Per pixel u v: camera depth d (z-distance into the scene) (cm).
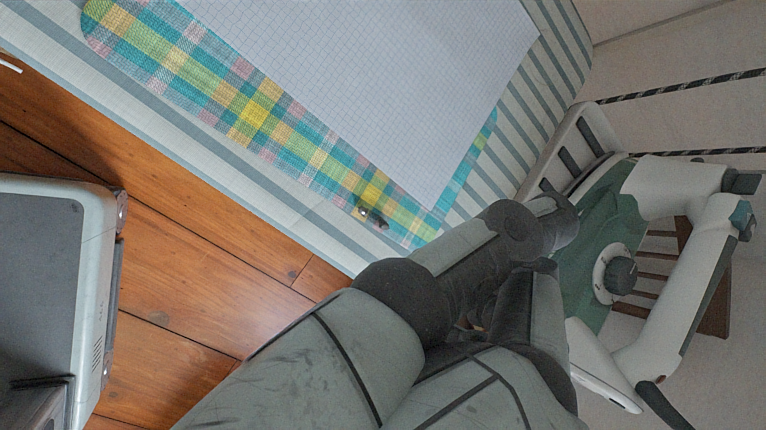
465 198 31.0
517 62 31.7
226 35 20.3
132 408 94.3
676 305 26.7
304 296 113.8
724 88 50.0
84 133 82.2
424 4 26.3
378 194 26.5
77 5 17.3
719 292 65.5
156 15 18.7
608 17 51.1
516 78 32.0
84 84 17.9
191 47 19.6
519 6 30.5
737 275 78.3
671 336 26.0
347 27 23.7
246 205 22.8
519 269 9.5
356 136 25.0
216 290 100.5
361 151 25.3
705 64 48.7
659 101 57.8
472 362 5.4
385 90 25.6
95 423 90.6
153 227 91.2
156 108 19.4
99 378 75.7
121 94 18.6
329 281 117.2
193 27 19.6
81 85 17.8
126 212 86.5
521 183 34.3
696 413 69.8
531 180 36.2
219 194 97.7
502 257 7.2
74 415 67.4
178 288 95.8
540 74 33.4
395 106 26.2
